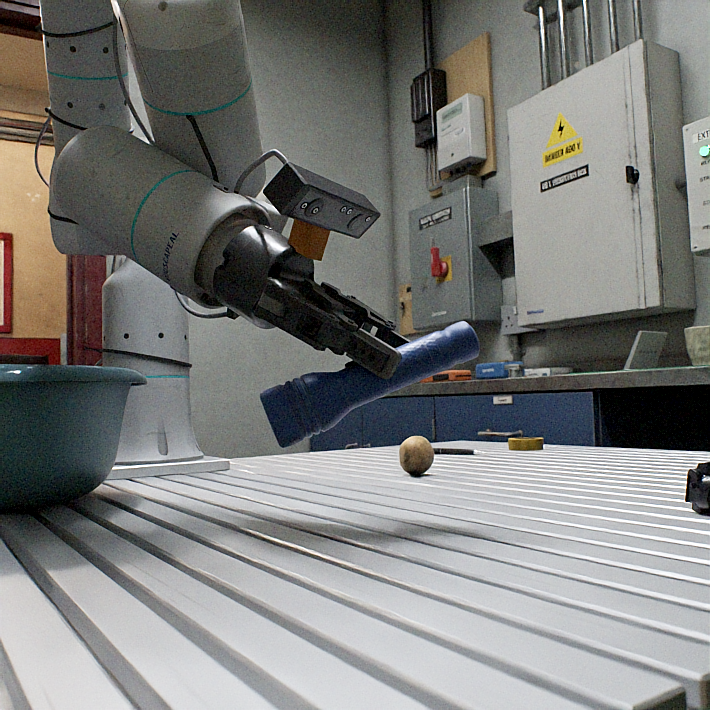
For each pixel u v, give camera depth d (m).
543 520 0.535
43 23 0.874
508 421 1.521
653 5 1.662
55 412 0.641
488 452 1.177
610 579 0.357
